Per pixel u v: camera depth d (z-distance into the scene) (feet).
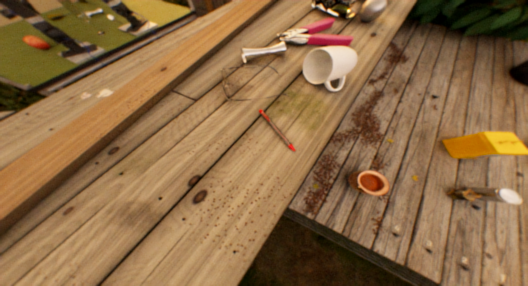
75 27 3.395
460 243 1.604
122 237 0.704
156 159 0.888
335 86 1.166
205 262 0.657
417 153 2.099
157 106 1.083
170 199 0.782
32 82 2.548
